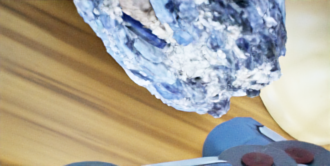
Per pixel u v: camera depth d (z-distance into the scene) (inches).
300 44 13.32
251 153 5.96
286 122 13.76
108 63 11.65
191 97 11.62
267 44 11.16
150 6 10.69
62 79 11.12
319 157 6.73
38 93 10.85
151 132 12.05
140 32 10.78
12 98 10.59
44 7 11.03
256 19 10.93
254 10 10.84
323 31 13.18
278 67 11.58
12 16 10.69
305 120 13.80
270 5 11.14
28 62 10.79
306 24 13.31
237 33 10.98
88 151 11.29
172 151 12.29
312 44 13.26
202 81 11.32
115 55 11.18
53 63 11.04
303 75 13.41
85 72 11.38
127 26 10.76
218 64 11.18
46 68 10.97
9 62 10.60
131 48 10.97
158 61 11.08
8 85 10.57
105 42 11.10
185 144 12.47
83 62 11.37
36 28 10.92
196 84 11.43
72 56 11.26
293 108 13.64
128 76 11.86
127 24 10.74
